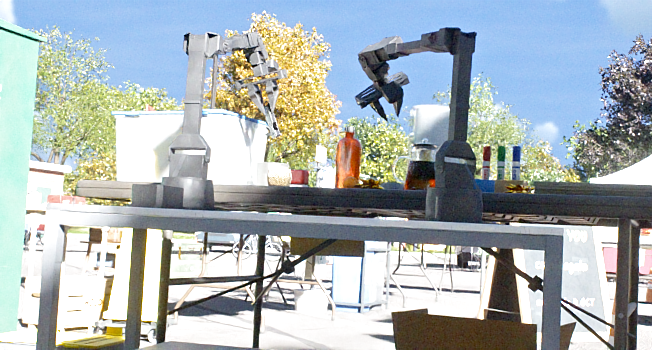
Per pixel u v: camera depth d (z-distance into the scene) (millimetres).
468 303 9506
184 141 2157
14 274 3369
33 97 3443
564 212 2061
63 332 3167
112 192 2522
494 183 2238
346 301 7501
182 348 2163
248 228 1870
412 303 9021
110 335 3153
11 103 3330
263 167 2587
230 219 1902
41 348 1957
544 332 1713
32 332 3118
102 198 2701
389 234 1799
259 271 3080
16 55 3349
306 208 2651
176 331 5353
